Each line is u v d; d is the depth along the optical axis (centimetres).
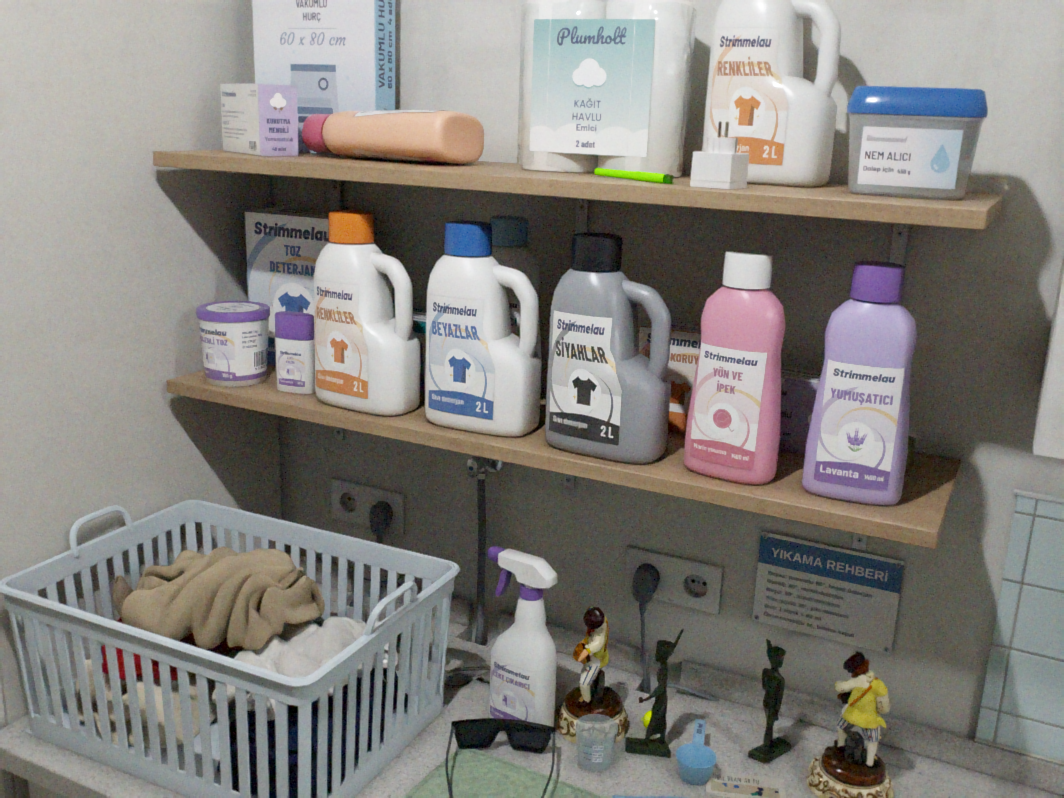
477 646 178.8
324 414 152.6
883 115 136.4
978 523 142.7
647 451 133.3
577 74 136.5
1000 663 144.9
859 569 151.4
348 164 141.1
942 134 114.5
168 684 132.3
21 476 147.4
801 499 124.2
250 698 132.7
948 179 115.8
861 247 141.4
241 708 127.4
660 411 133.2
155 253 163.1
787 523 155.3
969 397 139.5
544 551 176.3
